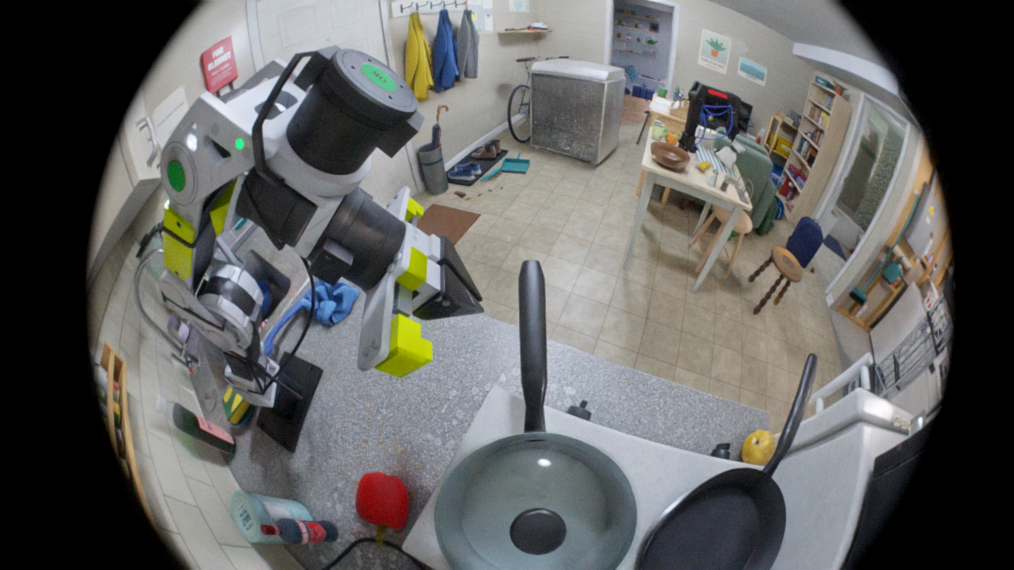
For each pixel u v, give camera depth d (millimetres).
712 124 2563
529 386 248
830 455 171
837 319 1408
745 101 2274
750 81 2006
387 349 137
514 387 432
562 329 1534
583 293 1671
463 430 391
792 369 1243
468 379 441
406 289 173
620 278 1731
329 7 697
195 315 131
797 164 2083
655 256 1841
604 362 450
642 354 1423
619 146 2906
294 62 63
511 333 489
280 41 605
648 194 1318
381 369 145
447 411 409
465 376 444
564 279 1736
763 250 1899
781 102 1912
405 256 165
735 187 1118
